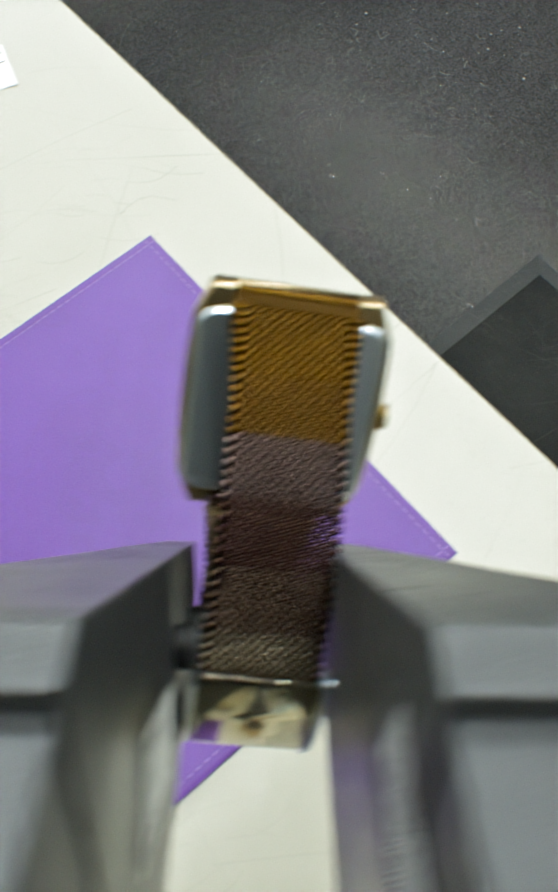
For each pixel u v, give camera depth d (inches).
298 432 4.36
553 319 49.81
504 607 2.21
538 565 12.65
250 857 11.25
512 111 56.41
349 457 5.13
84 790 1.98
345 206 53.81
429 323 50.37
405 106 56.83
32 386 13.93
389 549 12.70
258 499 4.27
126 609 2.57
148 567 3.30
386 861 2.48
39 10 17.37
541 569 12.63
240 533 4.25
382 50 58.81
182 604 4.52
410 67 58.14
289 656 4.37
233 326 4.55
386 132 56.02
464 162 54.89
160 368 13.99
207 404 4.93
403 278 51.63
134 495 13.14
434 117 56.39
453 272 51.69
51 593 2.37
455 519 12.96
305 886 11.10
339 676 3.95
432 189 54.13
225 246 15.01
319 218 53.51
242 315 4.57
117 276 14.71
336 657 4.12
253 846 11.30
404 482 13.22
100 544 12.86
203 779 11.54
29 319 14.42
